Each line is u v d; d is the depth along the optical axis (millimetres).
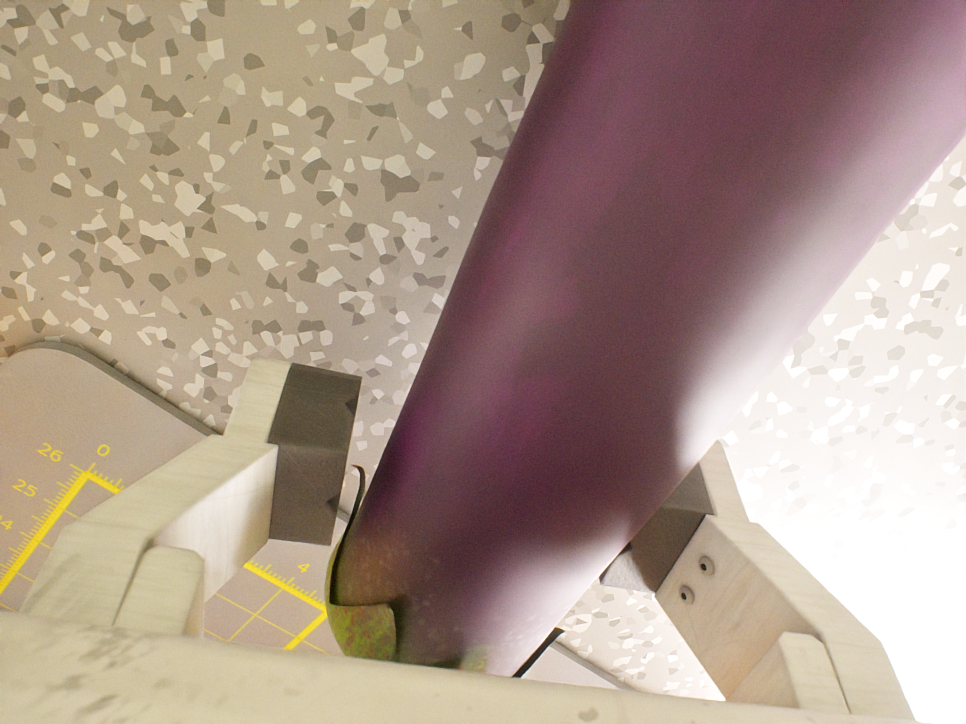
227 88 100
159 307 116
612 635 153
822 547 142
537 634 98
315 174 106
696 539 99
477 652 95
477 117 103
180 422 123
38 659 55
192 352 120
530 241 76
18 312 116
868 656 84
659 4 65
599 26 70
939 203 109
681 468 86
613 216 71
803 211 68
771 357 80
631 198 69
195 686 57
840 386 125
